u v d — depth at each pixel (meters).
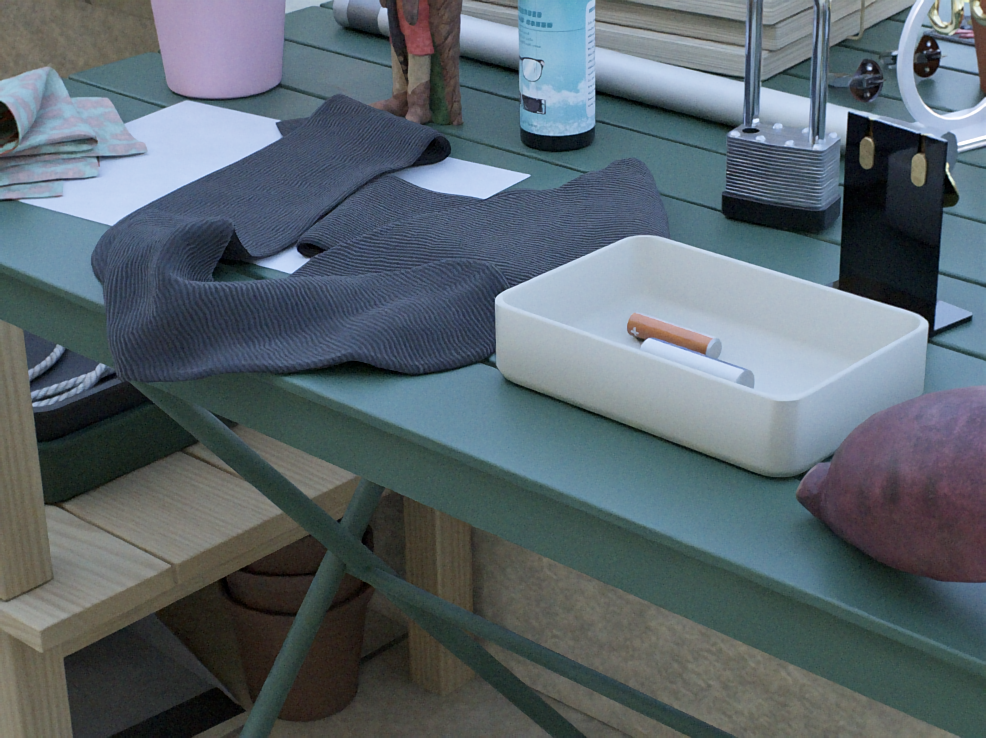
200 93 1.221
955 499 0.663
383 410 0.851
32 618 1.521
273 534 1.658
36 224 1.048
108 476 1.701
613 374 0.825
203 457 1.746
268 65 1.226
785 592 0.726
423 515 1.890
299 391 0.876
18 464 1.514
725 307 0.905
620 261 0.918
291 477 1.710
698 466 0.802
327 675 1.904
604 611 1.865
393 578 1.438
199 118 1.192
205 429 1.304
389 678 1.989
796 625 0.736
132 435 1.702
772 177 1.013
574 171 1.102
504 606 1.956
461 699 1.955
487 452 0.816
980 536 0.661
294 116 1.194
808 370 0.870
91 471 1.684
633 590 0.786
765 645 0.749
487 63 1.279
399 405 0.855
